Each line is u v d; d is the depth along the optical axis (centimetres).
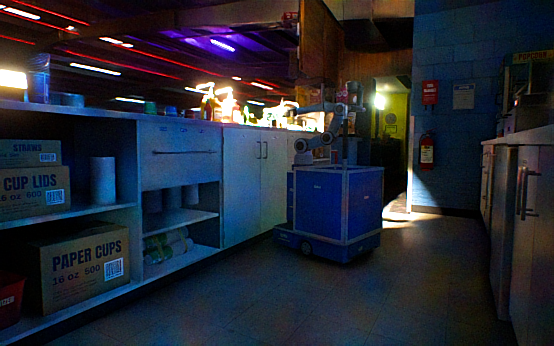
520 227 127.3
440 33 384.2
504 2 352.4
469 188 379.0
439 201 395.4
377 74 597.9
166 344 136.2
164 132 178.4
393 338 141.9
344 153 214.0
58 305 139.1
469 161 377.4
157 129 174.2
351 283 198.1
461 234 309.9
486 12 360.9
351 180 218.3
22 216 125.6
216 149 217.1
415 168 406.6
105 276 156.6
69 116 146.6
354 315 160.8
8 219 121.5
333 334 144.5
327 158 405.5
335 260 222.6
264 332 145.6
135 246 168.9
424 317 159.5
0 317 123.4
